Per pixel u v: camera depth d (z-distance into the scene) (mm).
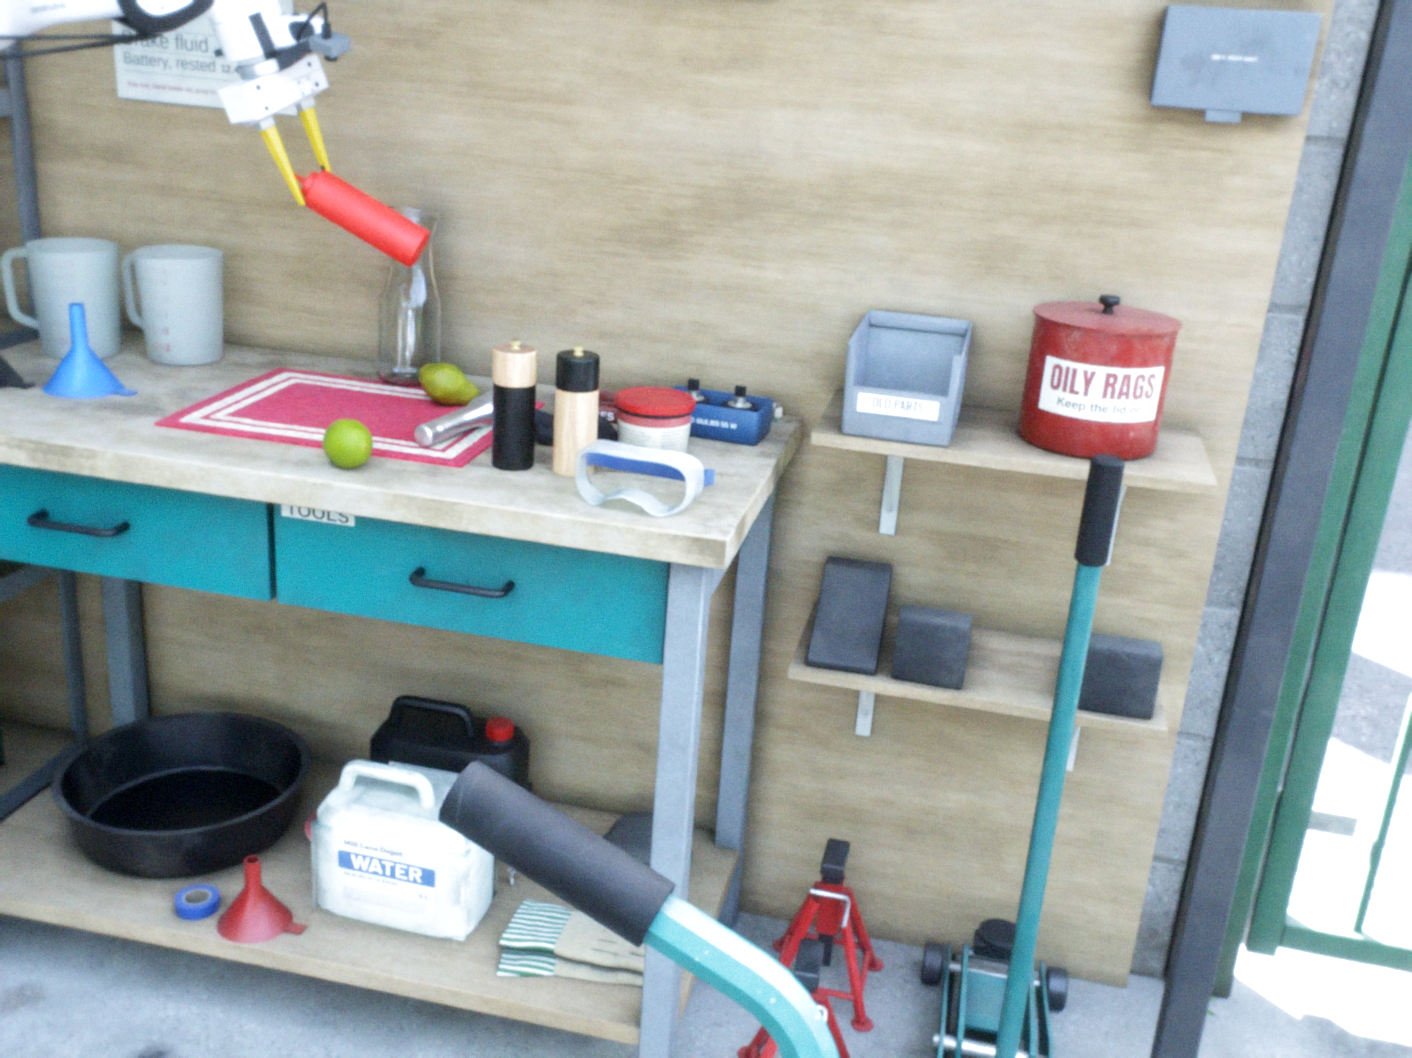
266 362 2256
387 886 2109
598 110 2091
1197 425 2046
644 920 619
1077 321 1849
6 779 2522
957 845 2355
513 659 2430
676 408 1855
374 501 1747
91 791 2365
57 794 2229
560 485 1797
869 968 2366
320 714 2558
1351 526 2118
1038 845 1694
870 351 2100
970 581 2199
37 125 2303
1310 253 1977
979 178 2002
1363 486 2095
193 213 2292
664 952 625
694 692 1768
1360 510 2107
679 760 1805
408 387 2159
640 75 2061
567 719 2445
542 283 2197
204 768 2498
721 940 621
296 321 2313
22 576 2441
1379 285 1956
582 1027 1985
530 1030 2180
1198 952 1681
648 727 2414
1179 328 1854
